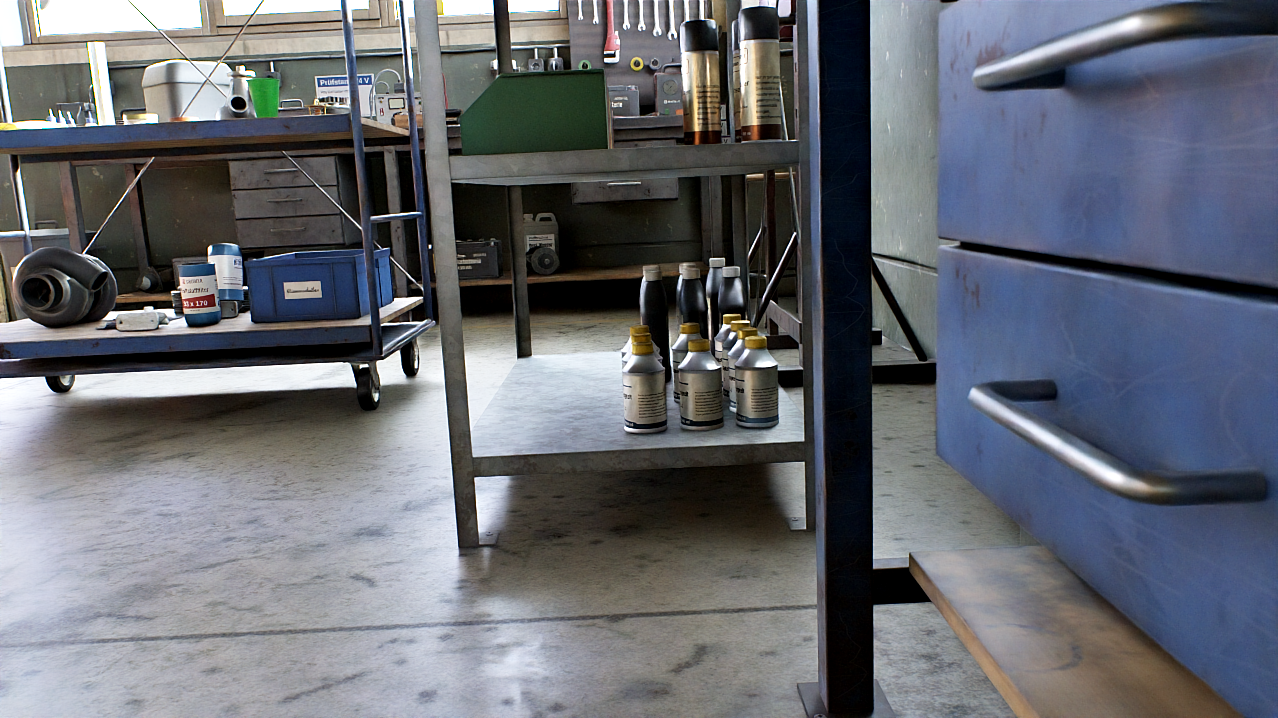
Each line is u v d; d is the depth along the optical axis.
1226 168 0.293
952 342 0.553
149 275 4.715
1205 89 0.301
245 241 4.462
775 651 1.194
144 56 5.006
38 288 2.799
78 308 2.807
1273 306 0.275
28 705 1.149
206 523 1.790
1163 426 0.335
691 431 1.675
